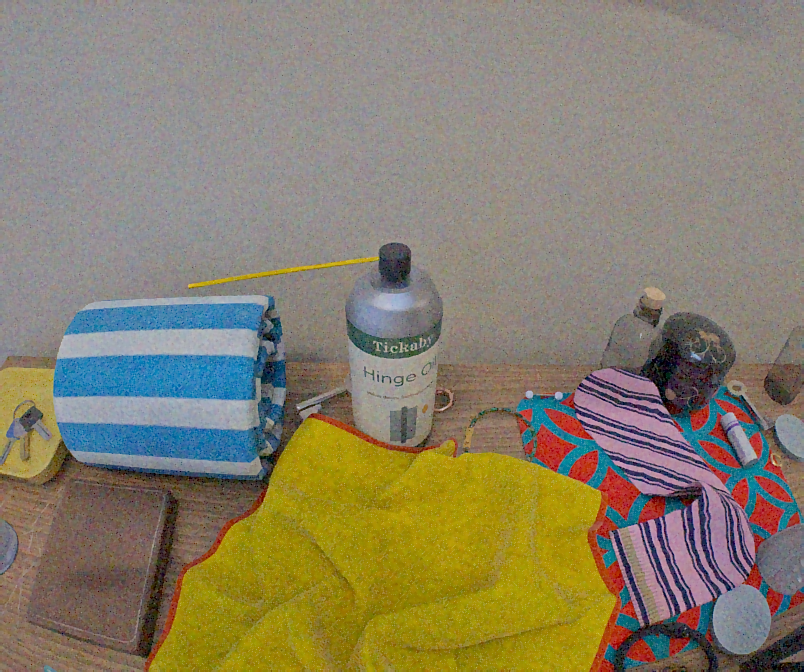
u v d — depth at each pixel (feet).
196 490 0.948
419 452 1.021
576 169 0.980
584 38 0.780
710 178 0.970
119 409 0.789
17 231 1.002
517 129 0.923
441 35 0.791
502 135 0.932
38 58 0.705
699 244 1.098
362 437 0.989
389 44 0.802
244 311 0.887
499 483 0.914
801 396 1.193
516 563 0.712
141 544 0.776
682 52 0.772
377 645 0.669
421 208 1.047
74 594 0.666
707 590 0.743
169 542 0.830
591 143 0.936
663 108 0.867
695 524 0.833
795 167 0.917
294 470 0.958
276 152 0.946
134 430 0.797
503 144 0.946
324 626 0.700
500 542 0.806
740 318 1.266
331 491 0.955
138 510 0.832
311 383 1.206
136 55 0.760
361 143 0.942
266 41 0.782
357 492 0.964
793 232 1.050
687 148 0.925
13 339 1.263
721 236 1.078
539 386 1.220
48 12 0.635
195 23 0.736
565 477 0.924
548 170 0.984
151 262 1.110
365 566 0.782
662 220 1.057
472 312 1.245
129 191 0.974
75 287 1.144
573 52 0.803
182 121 0.878
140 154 0.916
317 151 0.950
